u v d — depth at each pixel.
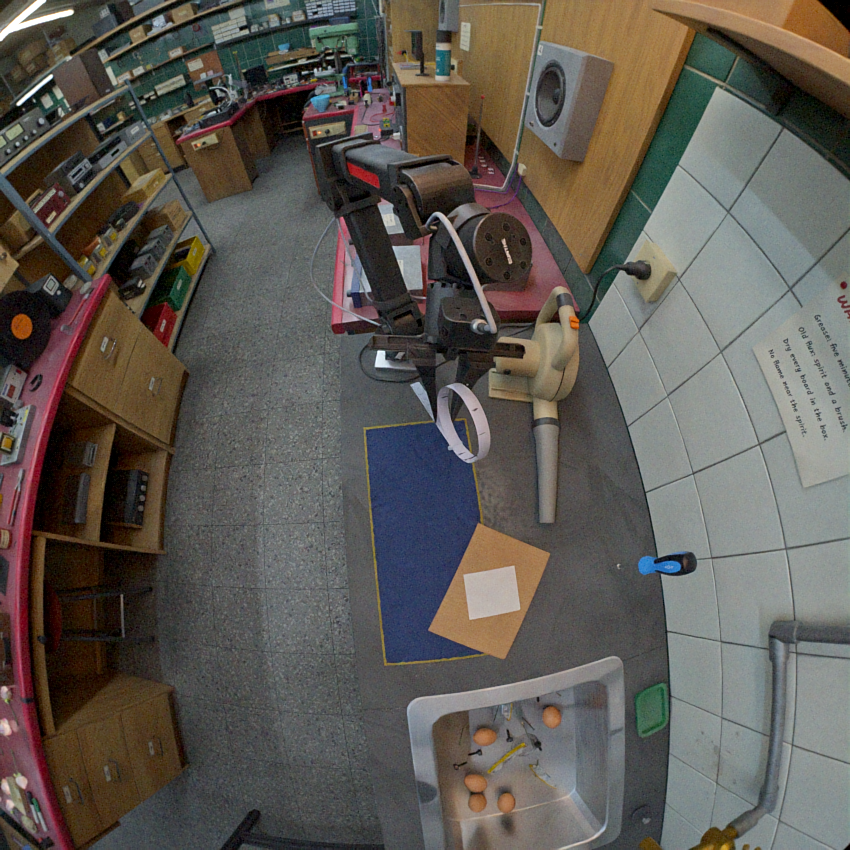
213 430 1.586
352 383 0.681
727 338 0.338
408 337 0.341
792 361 0.233
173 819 0.753
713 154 0.247
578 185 0.593
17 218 0.586
